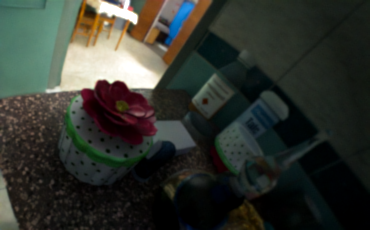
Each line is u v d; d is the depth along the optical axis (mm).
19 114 162
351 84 112
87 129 115
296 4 140
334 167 146
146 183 166
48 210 118
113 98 123
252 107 216
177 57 396
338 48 114
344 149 132
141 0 3521
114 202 141
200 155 236
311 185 180
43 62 1118
